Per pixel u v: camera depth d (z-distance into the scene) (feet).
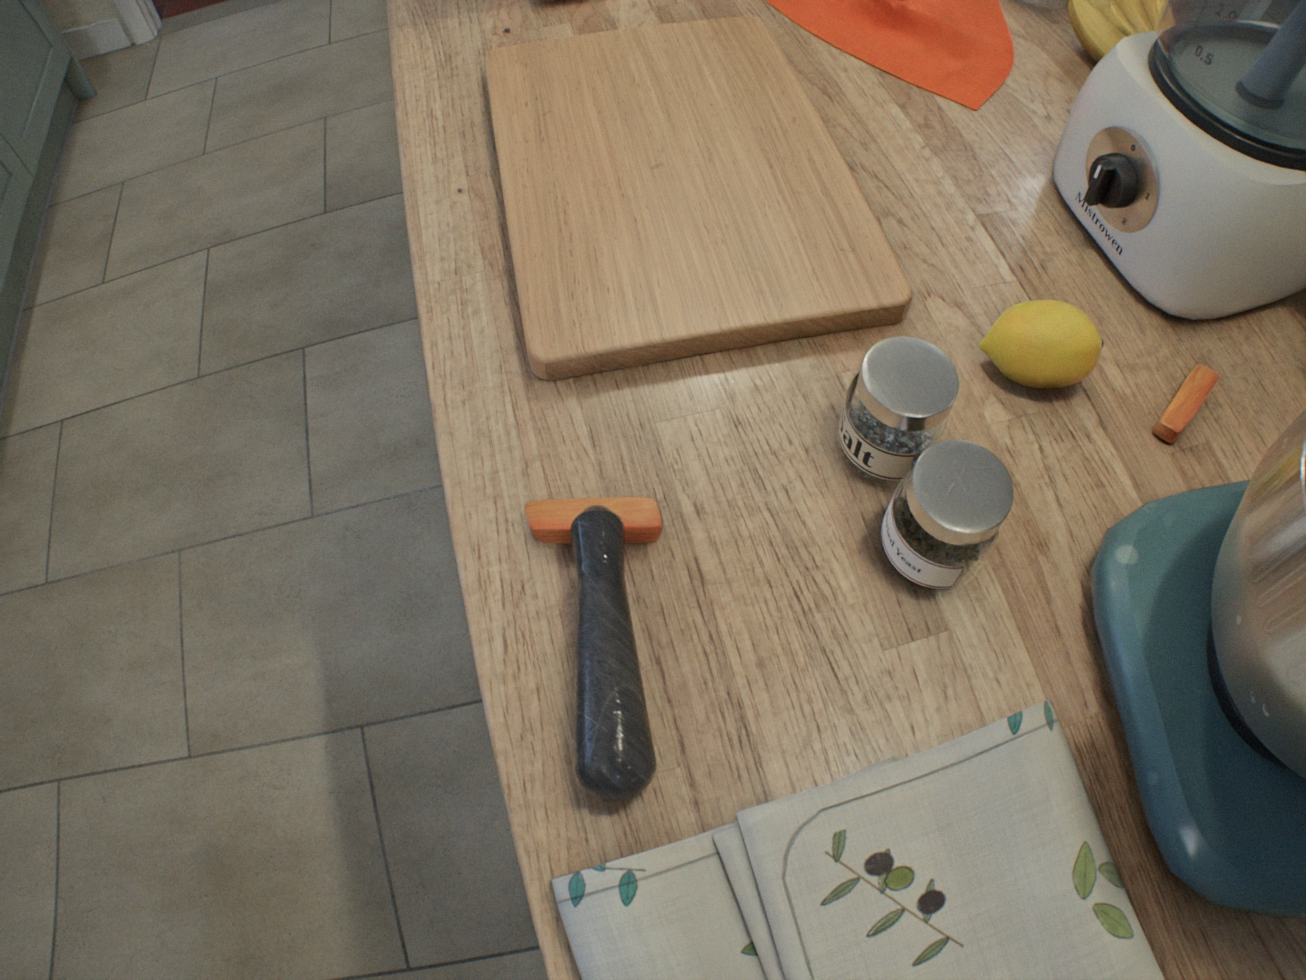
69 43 7.804
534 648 1.566
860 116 2.274
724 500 1.702
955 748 1.379
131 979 3.760
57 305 6.115
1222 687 1.325
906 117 2.276
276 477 5.247
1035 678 1.504
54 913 3.920
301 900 4.003
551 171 2.069
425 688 4.585
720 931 1.274
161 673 4.614
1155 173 1.702
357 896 4.025
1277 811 1.231
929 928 1.255
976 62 2.423
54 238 6.529
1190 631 1.401
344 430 5.401
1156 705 1.341
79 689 4.553
